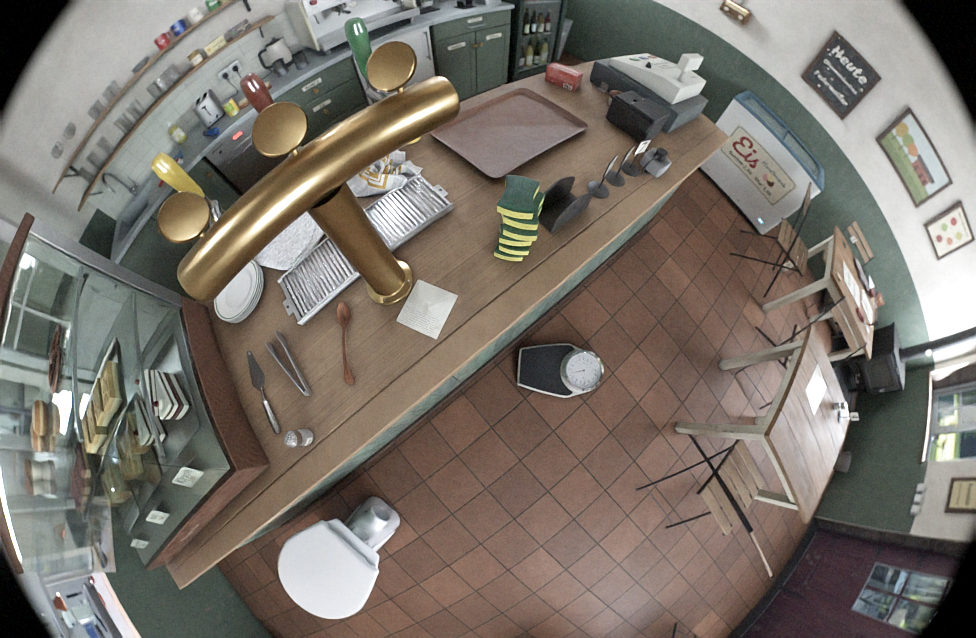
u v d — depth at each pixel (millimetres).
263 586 1117
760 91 1166
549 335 1568
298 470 543
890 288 839
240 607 979
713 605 1063
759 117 1113
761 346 1550
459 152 752
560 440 1430
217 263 248
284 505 518
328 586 784
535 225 520
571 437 1433
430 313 635
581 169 748
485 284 653
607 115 800
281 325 629
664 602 1125
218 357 583
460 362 610
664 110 695
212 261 243
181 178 205
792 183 1205
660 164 710
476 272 661
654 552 1239
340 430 570
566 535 1295
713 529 1246
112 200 729
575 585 1207
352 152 284
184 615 528
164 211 174
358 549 874
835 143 830
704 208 1835
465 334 625
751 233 1705
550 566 1247
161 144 856
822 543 928
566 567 1242
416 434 1436
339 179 302
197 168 950
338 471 977
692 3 970
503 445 1425
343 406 583
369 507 1210
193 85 758
